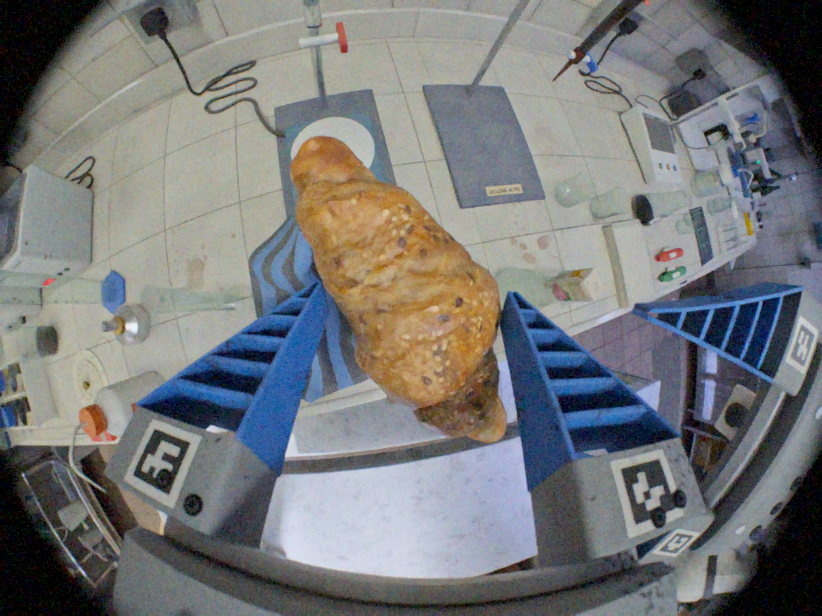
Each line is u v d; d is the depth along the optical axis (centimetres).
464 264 9.6
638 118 44.3
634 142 48.7
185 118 34.0
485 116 41.9
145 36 16.3
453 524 44.2
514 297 10.3
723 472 6.2
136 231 33.2
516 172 42.8
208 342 36.2
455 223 42.5
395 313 8.6
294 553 39.0
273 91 36.9
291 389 7.8
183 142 34.3
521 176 43.0
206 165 35.4
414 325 8.6
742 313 5.6
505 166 42.4
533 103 45.2
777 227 92.9
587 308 47.1
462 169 41.1
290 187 36.8
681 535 5.8
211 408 6.5
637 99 52.3
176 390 6.1
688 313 7.2
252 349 7.9
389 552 42.1
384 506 41.9
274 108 35.9
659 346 165.8
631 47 39.7
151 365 34.1
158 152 33.3
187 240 35.3
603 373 6.9
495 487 45.4
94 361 31.0
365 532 41.4
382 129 39.1
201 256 35.8
